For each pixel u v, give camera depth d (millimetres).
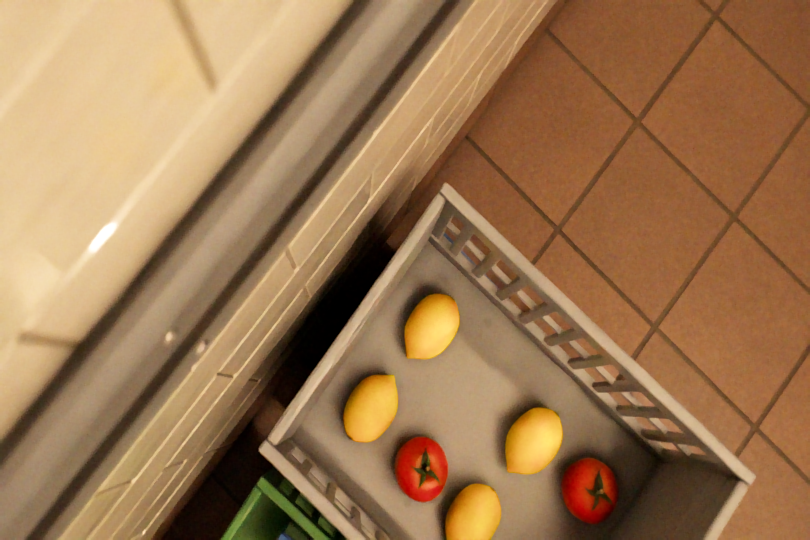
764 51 1311
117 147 249
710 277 1270
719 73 1304
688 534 823
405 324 1011
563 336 900
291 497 1040
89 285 302
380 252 1248
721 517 794
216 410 811
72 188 241
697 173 1286
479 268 948
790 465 1249
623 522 987
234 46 275
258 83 318
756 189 1288
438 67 651
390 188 875
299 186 382
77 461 356
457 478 995
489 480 997
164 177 296
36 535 372
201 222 335
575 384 1014
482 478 997
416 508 989
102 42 205
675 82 1299
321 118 348
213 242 337
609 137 1285
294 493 1087
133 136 253
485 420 1004
